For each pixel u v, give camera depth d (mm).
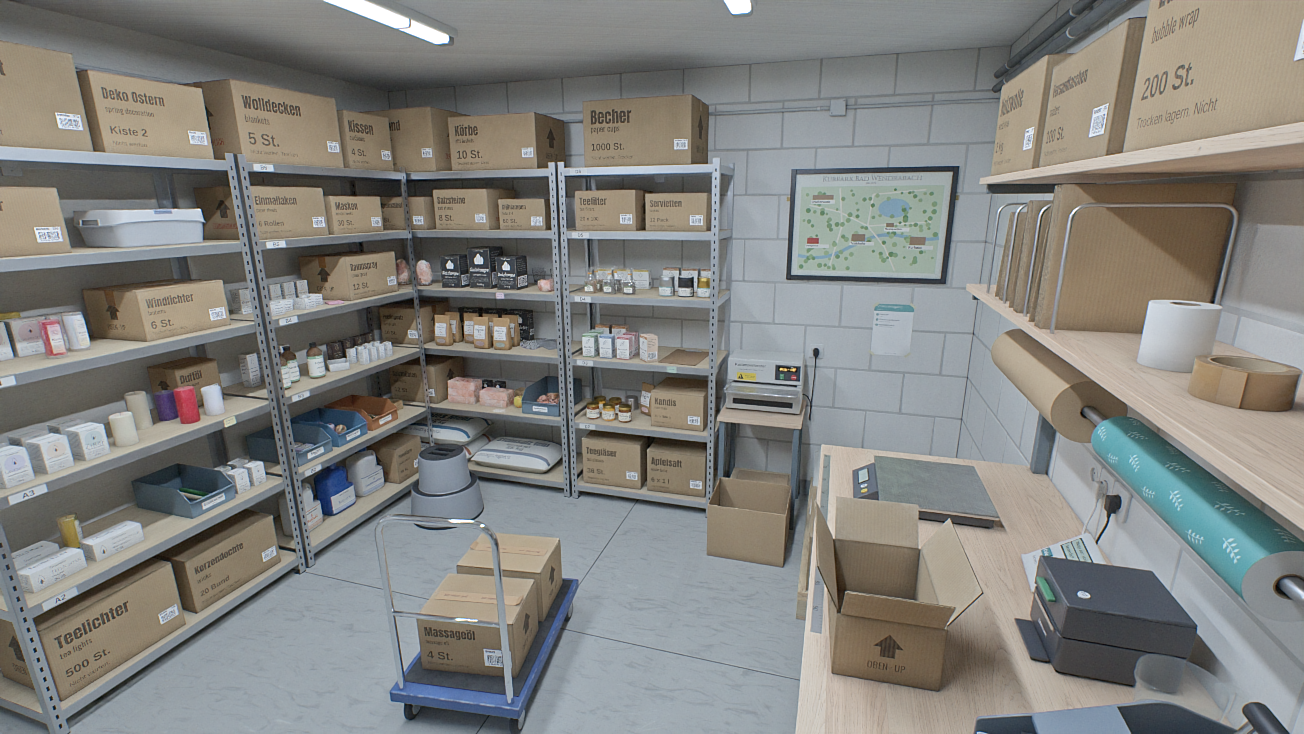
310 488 3292
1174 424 743
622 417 3621
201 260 2900
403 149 3566
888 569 1393
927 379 3430
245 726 2141
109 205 2514
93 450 2178
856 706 1110
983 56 2969
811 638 1286
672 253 3693
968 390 3316
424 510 3427
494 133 3381
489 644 2114
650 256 3739
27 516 2321
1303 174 998
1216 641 1128
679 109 3037
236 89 2562
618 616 2710
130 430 2297
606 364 3502
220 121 2606
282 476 2890
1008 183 1815
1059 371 1440
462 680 2129
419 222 3699
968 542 1643
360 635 2598
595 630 2622
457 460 3471
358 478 3590
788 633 2594
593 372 4049
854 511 1419
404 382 4038
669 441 3739
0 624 2130
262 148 2696
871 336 3464
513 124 3334
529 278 4028
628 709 2209
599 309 3924
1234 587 767
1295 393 775
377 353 3569
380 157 3406
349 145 3190
